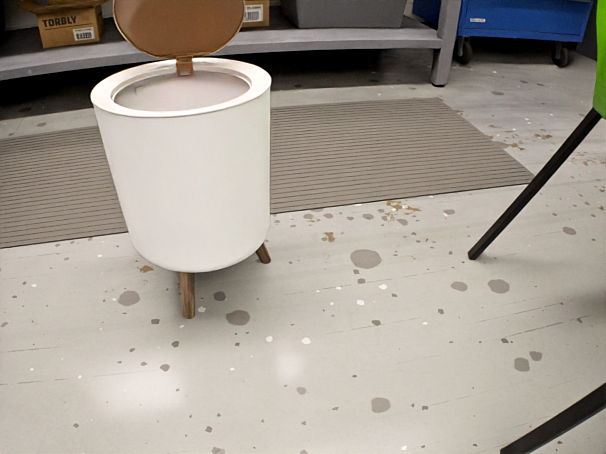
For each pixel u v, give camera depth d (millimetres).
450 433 619
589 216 1064
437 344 753
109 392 657
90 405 635
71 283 841
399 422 635
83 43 1526
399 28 1715
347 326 783
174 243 676
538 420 630
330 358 728
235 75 692
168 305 809
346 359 727
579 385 677
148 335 752
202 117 553
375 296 841
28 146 1284
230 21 672
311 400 664
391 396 672
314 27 1654
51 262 886
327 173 1174
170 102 759
